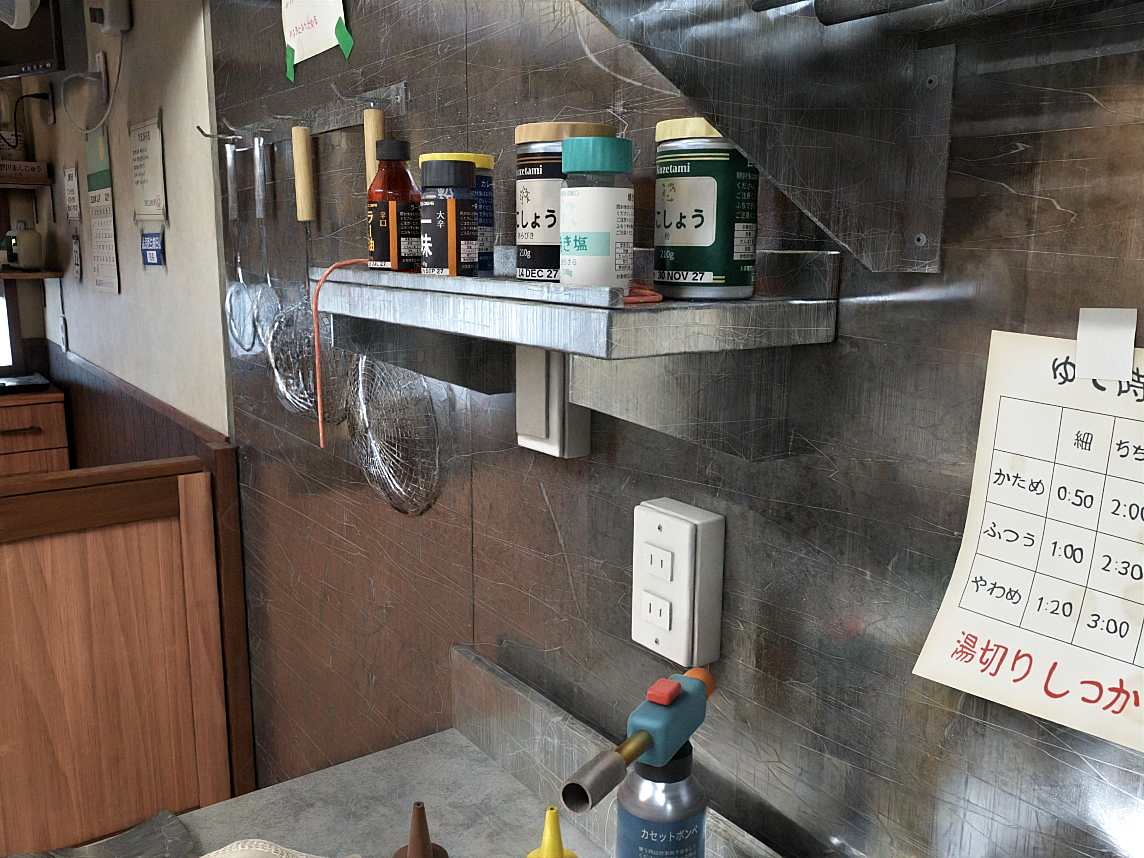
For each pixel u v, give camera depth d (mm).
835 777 718
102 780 1819
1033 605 567
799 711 740
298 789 1006
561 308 593
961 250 591
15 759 1725
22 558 1681
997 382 581
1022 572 575
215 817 956
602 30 844
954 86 583
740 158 624
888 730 674
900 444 641
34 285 3636
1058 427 553
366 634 1421
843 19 538
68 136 2884
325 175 1365
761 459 709
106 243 2582
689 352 597
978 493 597
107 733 1811
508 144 982
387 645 1363
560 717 953
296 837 925
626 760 646
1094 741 557
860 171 588
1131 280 514
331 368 1422
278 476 1665
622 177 843
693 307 593
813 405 698
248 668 1921
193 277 1961
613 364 615
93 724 1794
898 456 644
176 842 900
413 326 757
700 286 636
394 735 1377
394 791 1003
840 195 581
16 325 3617
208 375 1948
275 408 1641
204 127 1796
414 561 1263
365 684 1445
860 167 587
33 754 1742
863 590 679
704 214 627
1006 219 566
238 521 1862
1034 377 562
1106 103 515
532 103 940
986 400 587
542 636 1028
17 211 3566
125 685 1816
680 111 776
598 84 856
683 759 701
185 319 2043
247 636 1919
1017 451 575
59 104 2947
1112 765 550
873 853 696
